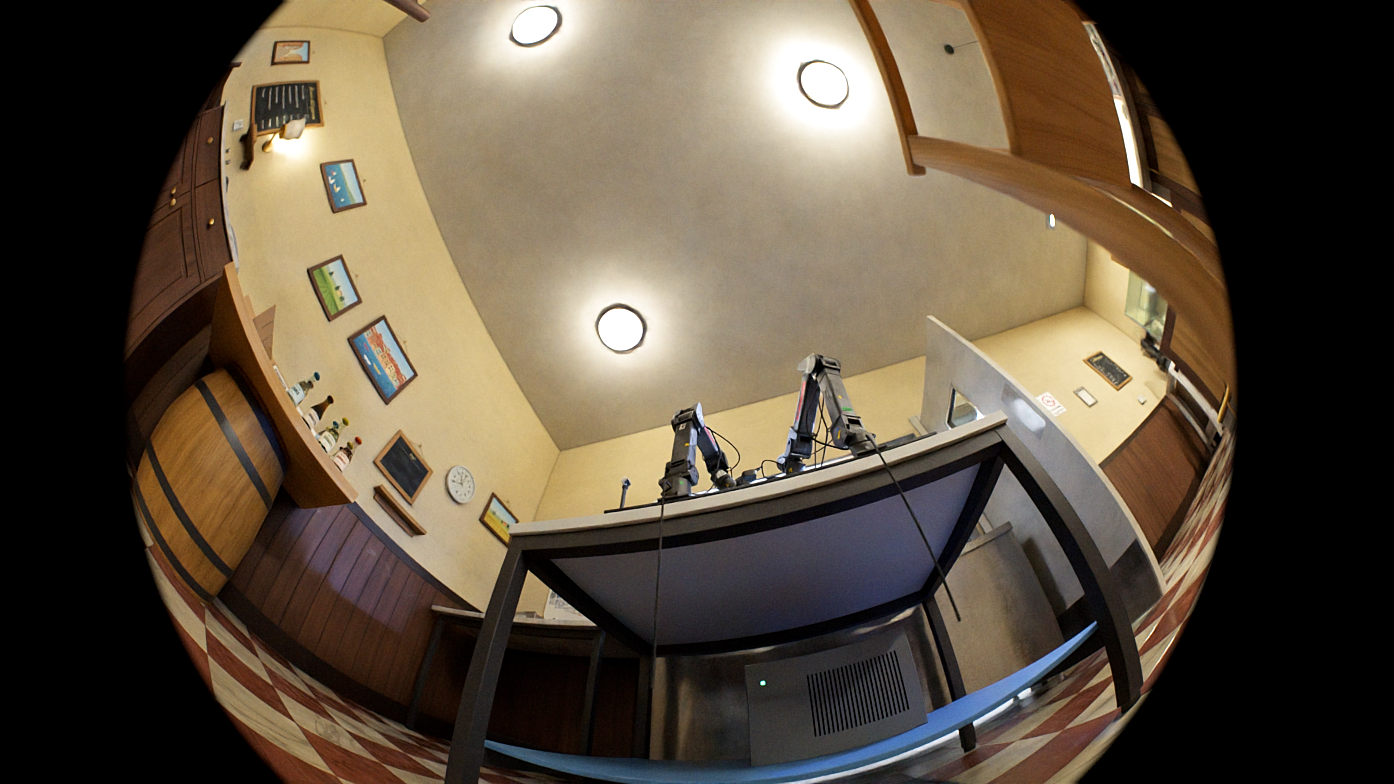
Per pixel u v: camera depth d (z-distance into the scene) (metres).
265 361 0.482
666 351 2.864
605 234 2.352
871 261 2.388
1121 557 0.344
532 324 2.733
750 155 2.024
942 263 2.326
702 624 1.010
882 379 2.770
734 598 0.888
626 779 0.281
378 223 1.592
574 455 3.338
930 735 0.211
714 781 0.268
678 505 0.682
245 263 0.602
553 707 1.311
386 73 1.287
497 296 2.591
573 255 2.433
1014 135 0.140
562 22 1.390
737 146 1.993
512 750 0.335
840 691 0.515
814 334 2.752
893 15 1.152
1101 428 1.231
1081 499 0.644
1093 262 1.816
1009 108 0.126
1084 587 0.216
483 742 0.328
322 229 1.122
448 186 2.054
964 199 1.985
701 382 3.017
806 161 2.018
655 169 2.097
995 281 2.337
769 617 0.987
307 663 0.499
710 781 0.269
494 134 1.871
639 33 1.499
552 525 0.726
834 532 0.712
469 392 2.381
